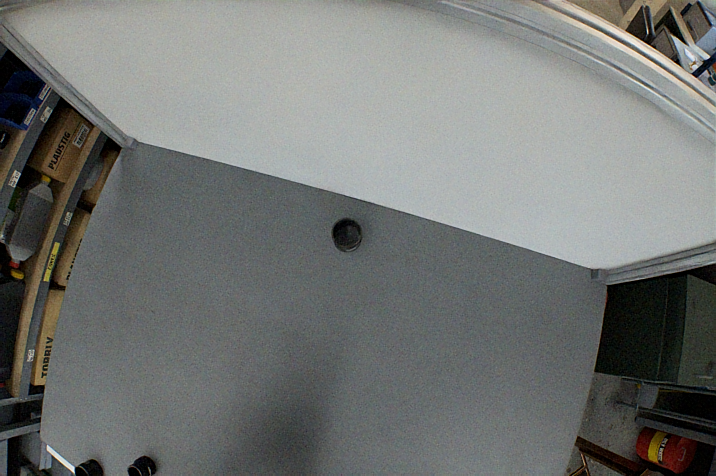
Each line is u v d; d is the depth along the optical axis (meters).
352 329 0.880
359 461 0.776
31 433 1.124
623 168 0.429
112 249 0.924
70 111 1.221
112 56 0.519
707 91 0.221
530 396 0.826
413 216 0.971
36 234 1.184
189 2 0.361
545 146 0.465
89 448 0.728
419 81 0.427
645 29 1.194
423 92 0.447
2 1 0.285
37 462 1.070
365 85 0.470
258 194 0.982
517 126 0.447
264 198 0.979
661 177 0.401
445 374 0.848
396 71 0.421
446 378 0.845
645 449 1.336
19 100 0.909
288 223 0.959
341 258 0.934
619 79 0.252
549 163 0.503
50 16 0.388
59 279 1.336
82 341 0.834
